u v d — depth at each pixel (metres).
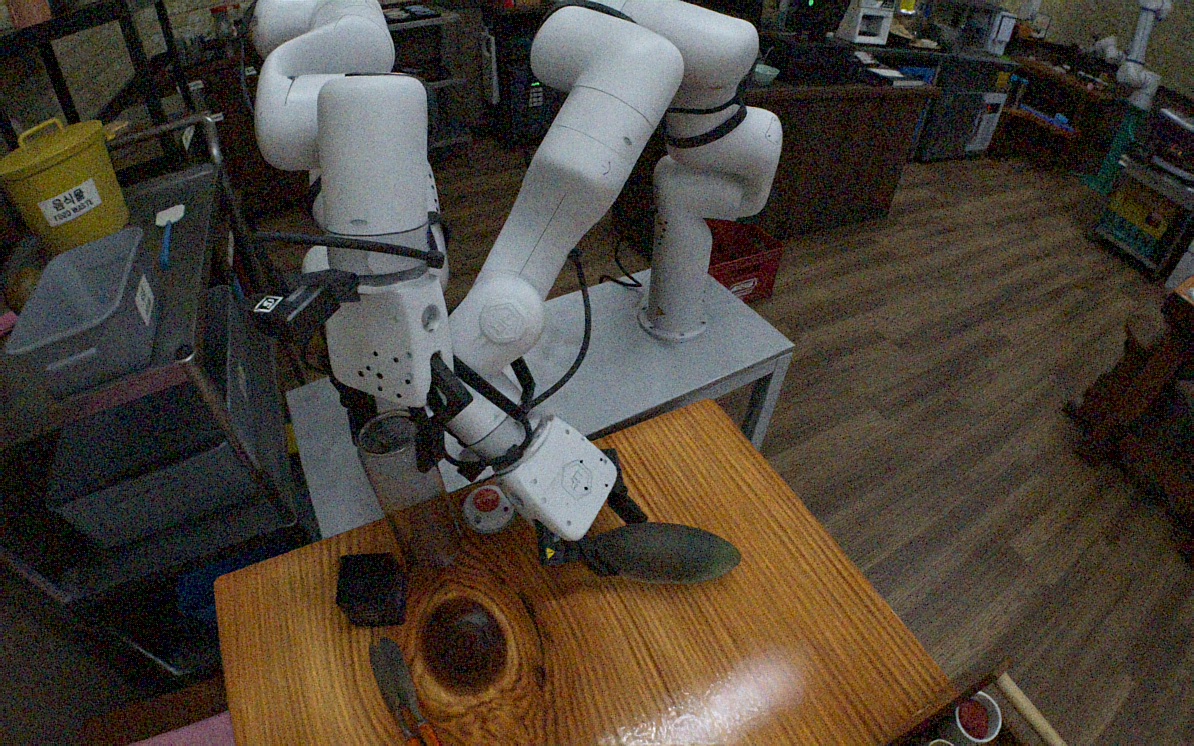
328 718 0.493
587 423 0.847
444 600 0.598
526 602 0.602
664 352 0.965
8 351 0.449
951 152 3.521
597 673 0.549
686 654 0.566
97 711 0.749
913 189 3.199
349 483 0.750
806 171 2.357
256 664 0.522
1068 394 1.933
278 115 0.348
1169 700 1.079
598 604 0.604
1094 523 1.503
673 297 0.936
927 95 2.343
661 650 0.569
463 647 0.561
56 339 0.469
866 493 1.590
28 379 0.559
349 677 0.526
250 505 0.854
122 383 0.535
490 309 0.468
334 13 0.453
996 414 1.838
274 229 2.579
